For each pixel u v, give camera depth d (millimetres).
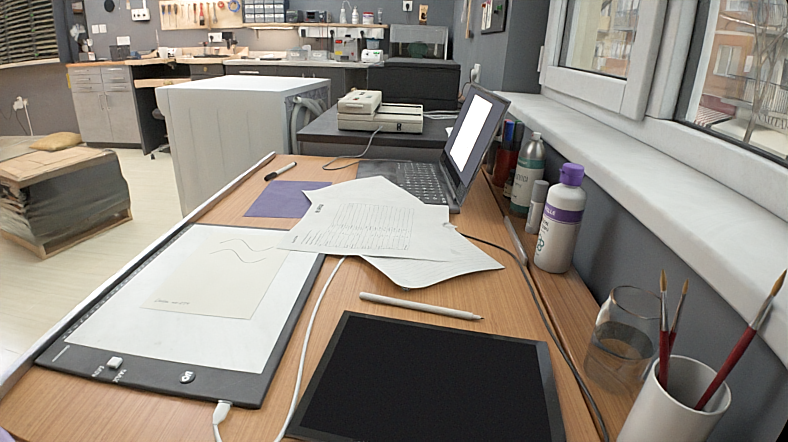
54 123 4270
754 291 256
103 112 3741
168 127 1756
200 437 319
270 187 881
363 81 3778
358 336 439
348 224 709
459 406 356
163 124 3960
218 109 1666
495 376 390
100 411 330
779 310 230
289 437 327
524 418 343
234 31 3720
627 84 705
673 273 393
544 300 527
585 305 514
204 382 367
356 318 467
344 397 362
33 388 340
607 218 552
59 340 398
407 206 770
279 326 447
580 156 603
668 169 532
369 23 3469
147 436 314
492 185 945
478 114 839
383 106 1350
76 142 4042
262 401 353
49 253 1930
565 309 505
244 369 385
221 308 471
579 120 867
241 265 563
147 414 335
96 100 3694
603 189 526
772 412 234
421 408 353
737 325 294
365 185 874
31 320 1470
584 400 380
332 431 327
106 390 354
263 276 539
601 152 601
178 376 371
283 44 3738
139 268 544
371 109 1142
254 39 3738
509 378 388
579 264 637
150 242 2145
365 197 801
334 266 585
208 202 757
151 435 315
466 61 2357
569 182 539
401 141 1113
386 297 505
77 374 361
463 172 812
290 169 1007
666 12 605
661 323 265
